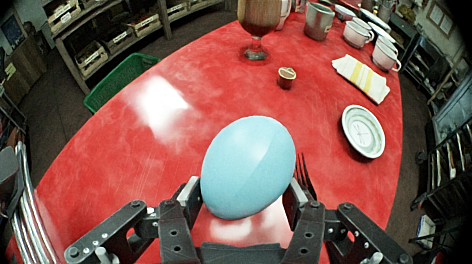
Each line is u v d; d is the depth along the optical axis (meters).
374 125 0.233
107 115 0.264
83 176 0.204
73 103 1.325
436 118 0.918
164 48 1.668
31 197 0.156
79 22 0.814
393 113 0.269
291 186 0.107
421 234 0.543
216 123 0.252
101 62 1.294
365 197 0.188
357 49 0.397
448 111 0.711
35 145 1.057
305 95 0.282
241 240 0.173
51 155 1.013
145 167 0.217
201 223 0.183
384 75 0.342
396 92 0.309
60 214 0.166
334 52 0.367
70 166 0.211
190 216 0.097
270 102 0.272
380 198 0.183
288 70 0.275
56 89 1.503
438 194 0.537
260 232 0.177
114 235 0.056
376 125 0.229
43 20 1.908
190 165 0.220
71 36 2.647
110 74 1.042
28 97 1.551
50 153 1.022
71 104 1.320
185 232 0.059
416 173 0.893
